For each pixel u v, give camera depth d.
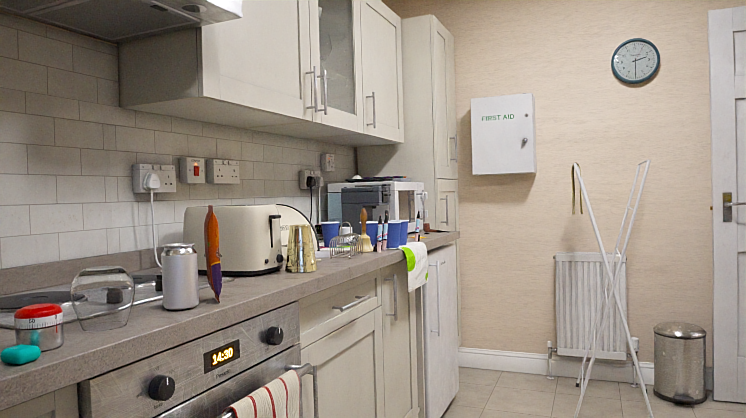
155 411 0.863
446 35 3.099
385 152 2.976
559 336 3.018
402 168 2.938
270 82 1.713
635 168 2.916
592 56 2.984
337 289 1.543
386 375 1.892
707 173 2.776
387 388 1.899
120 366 0.782
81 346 0.755
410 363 2.155
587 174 3.017
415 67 2.889
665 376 2.667
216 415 1.004
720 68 2.571
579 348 2.971
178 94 1.435
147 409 0.848
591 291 2.937
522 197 3.166
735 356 2.584
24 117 1.259
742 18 2.526
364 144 2.906
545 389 2.893
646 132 2.888
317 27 1.999
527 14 3.118
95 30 1.367
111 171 1.494
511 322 3.216
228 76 1.513
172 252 0.978
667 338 2.653
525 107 2.996
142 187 1.555
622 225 2.793
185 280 0.983
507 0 3.161
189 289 0.988
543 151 3.109
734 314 2.581
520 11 3.134
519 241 3.182
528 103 2.989
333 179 2.790
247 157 2.095
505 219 3.211
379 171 2.994
